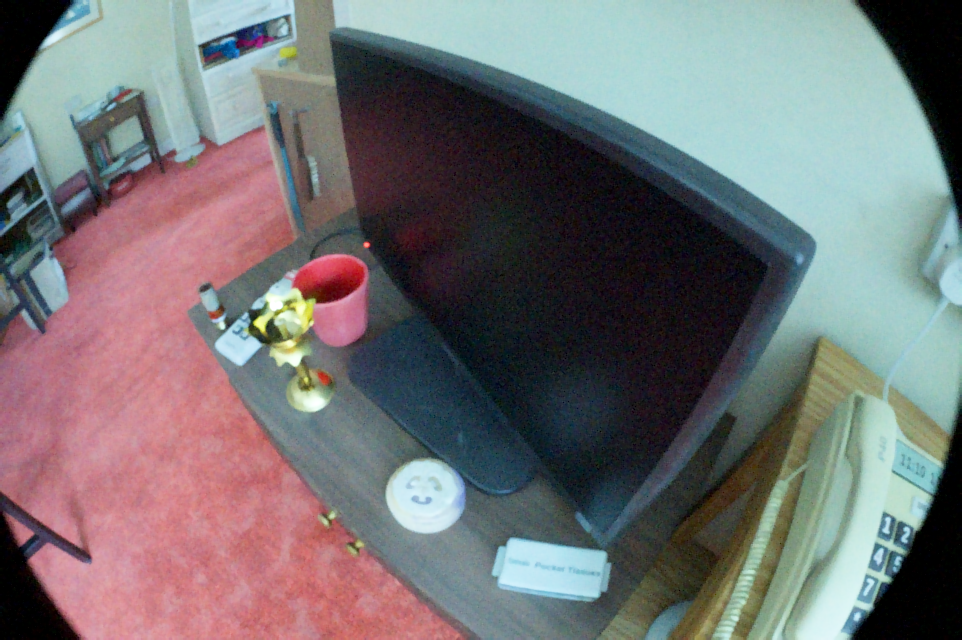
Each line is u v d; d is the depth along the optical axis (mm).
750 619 205
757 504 354
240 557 895
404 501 455
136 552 851
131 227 2003
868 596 155
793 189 351
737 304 164
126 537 876
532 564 402
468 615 387
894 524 179
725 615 206
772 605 190
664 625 598
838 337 382
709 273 172
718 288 171
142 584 788
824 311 385
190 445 1112
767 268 144
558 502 475
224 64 2352
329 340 630
